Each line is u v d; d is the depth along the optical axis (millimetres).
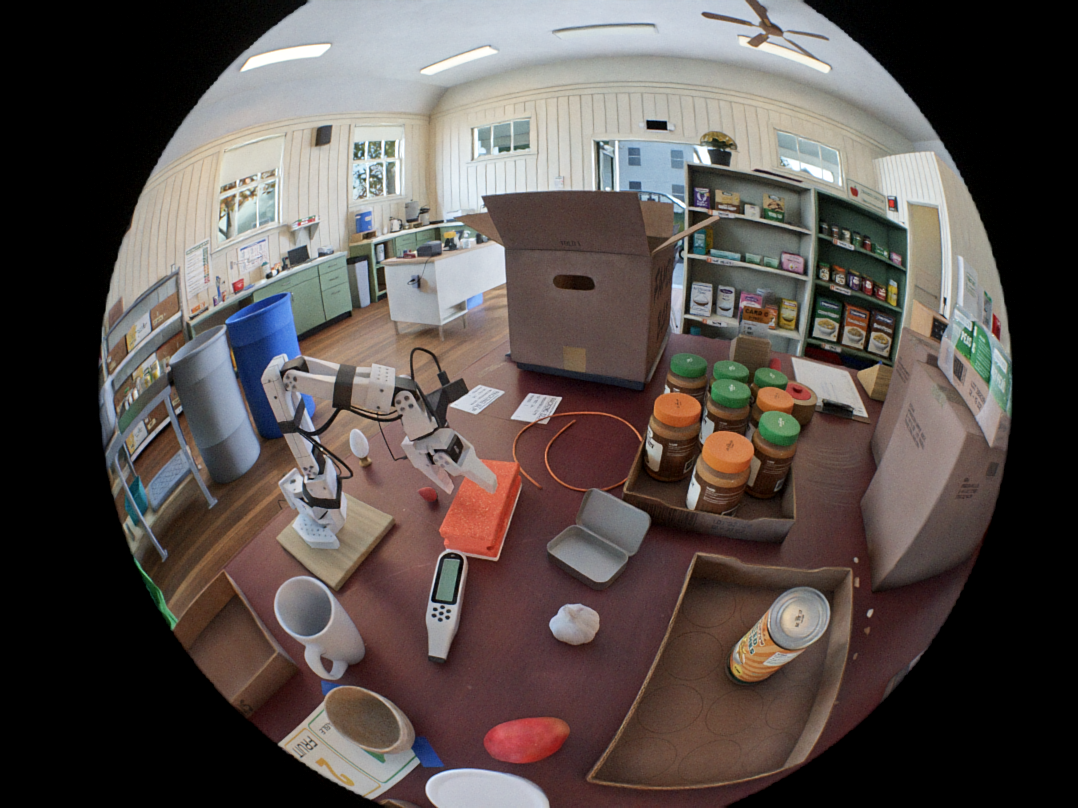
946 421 201
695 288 2205
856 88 1467
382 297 4884
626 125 4091
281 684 175
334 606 247
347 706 182
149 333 1422
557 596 387
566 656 311
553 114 4369
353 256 4592
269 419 1847
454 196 5619
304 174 3340
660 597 375
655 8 1748
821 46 1016
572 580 408
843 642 200
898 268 1474
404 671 273
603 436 673
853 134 2459
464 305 3441
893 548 261
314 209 3755
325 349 3289
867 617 235
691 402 530
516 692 267
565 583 405
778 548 407
